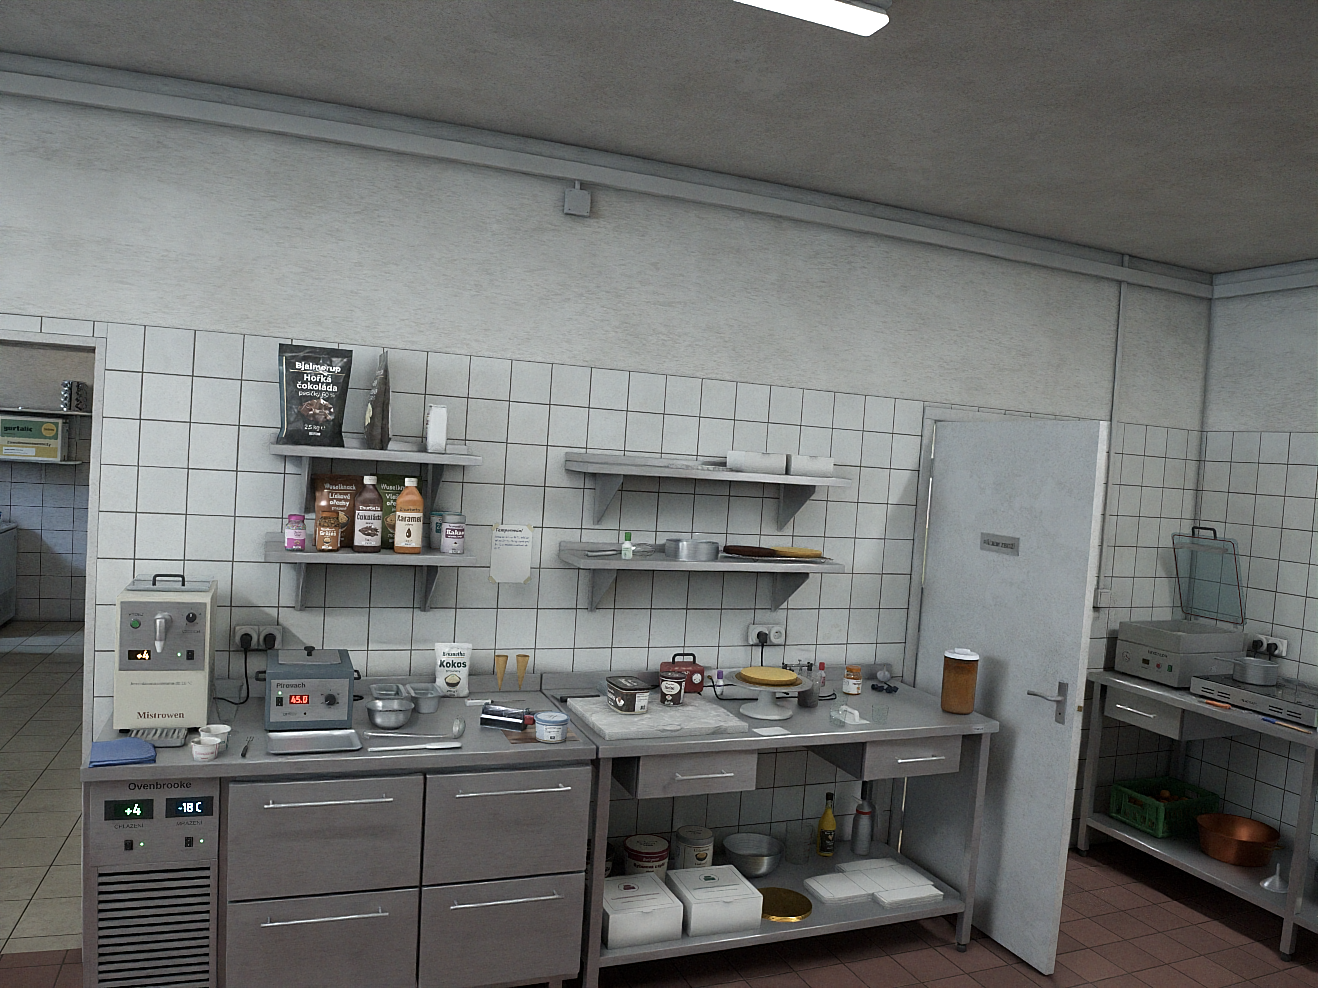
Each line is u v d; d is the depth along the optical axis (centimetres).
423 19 247.7
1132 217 385.8
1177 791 460.3
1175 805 427.4
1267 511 441.9
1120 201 365.3
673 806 379.5
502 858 282.0
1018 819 355.9
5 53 279.4
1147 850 417.0
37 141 284.6
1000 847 363.8
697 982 323.6
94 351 305.3
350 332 323.5
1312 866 399.0
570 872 291.7
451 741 285.2
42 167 285.7
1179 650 419.4
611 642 365.3
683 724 310.2
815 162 348.5
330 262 319.6
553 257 348.0
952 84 267.4
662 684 332.6
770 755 394.4
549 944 289.2
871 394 402.2
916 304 407.9
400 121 325.0
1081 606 333.6
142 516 302.5
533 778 284.0
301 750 261.8
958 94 274.3
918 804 411.7
